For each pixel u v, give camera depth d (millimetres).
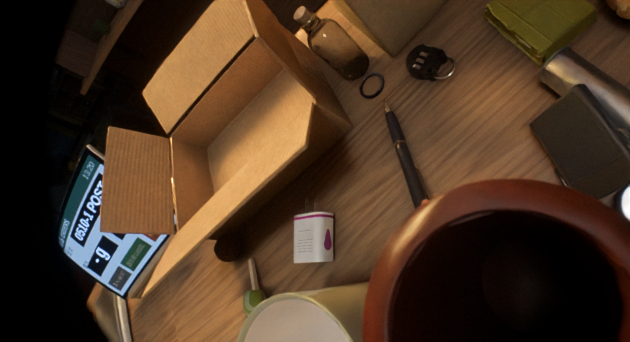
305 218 283
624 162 162
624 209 174
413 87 302
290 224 325
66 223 367
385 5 274
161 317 398
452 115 270
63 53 1041
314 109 276
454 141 261
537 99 237
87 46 1202
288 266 308
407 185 260
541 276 190
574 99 185
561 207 72
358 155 309
